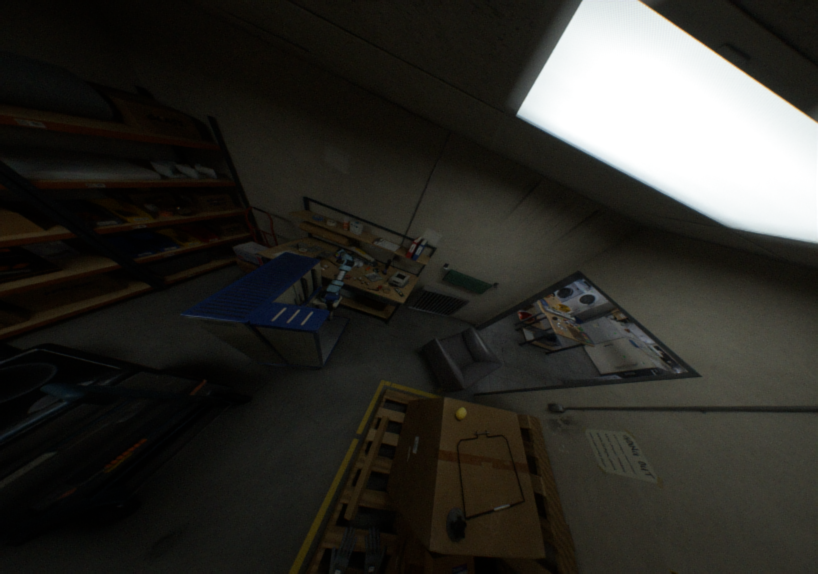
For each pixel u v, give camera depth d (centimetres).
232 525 104.3
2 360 77.5
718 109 28.8
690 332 97.1
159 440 117.5
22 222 110.7
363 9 42.4
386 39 50.4
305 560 103.9
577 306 478.7
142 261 163.2
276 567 99.5
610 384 114.0
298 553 104.7
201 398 106.9
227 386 140.1
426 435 117.9
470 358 216.2
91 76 126.0
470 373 179.3
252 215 229.8
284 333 95.8
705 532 66.2
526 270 213.5
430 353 204.1
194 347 161.5
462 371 185.4
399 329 260.4
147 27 118.8
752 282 88.7
